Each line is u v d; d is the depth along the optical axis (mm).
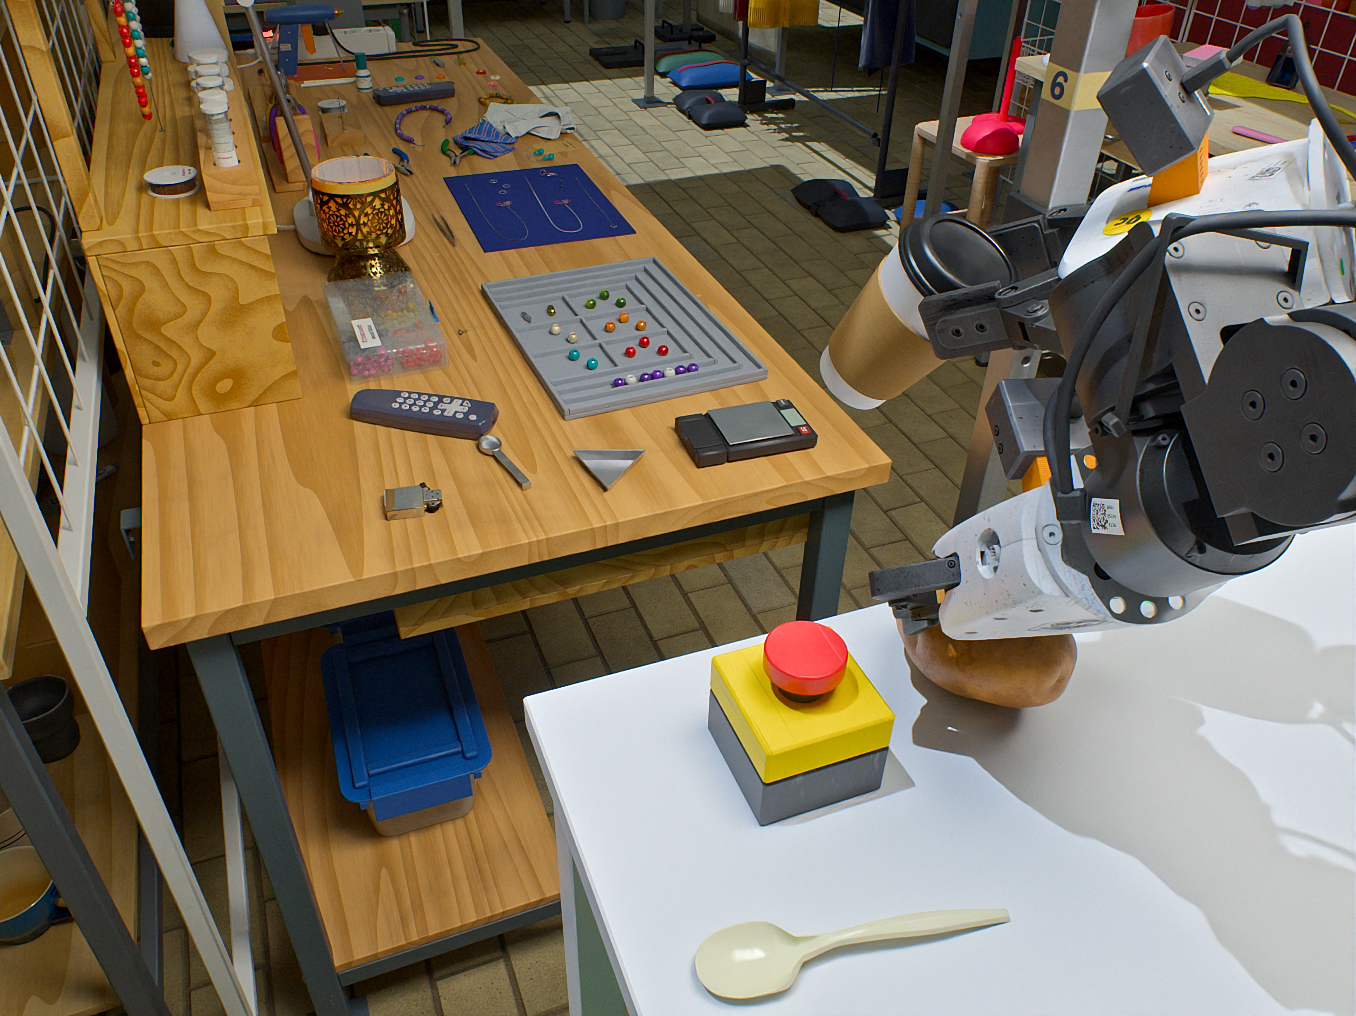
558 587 1075
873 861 504
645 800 529
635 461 1050
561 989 1403
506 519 983
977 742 564
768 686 519
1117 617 410
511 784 1470
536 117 1889
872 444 1098
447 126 1892
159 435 1082
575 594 1089
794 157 4050
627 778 540
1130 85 425
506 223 1537
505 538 961
